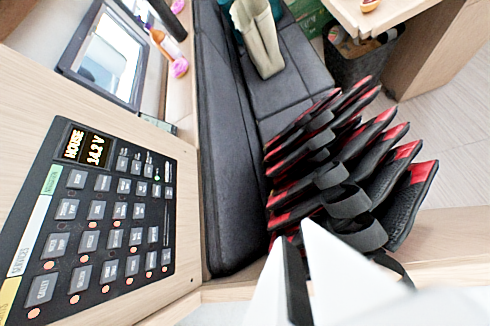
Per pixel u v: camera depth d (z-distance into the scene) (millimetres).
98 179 227
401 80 972
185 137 557
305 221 62
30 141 185
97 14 730
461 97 935
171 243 299
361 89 348
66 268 176
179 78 720
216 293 284
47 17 567
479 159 822
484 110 874
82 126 232
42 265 162
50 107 211
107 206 229
